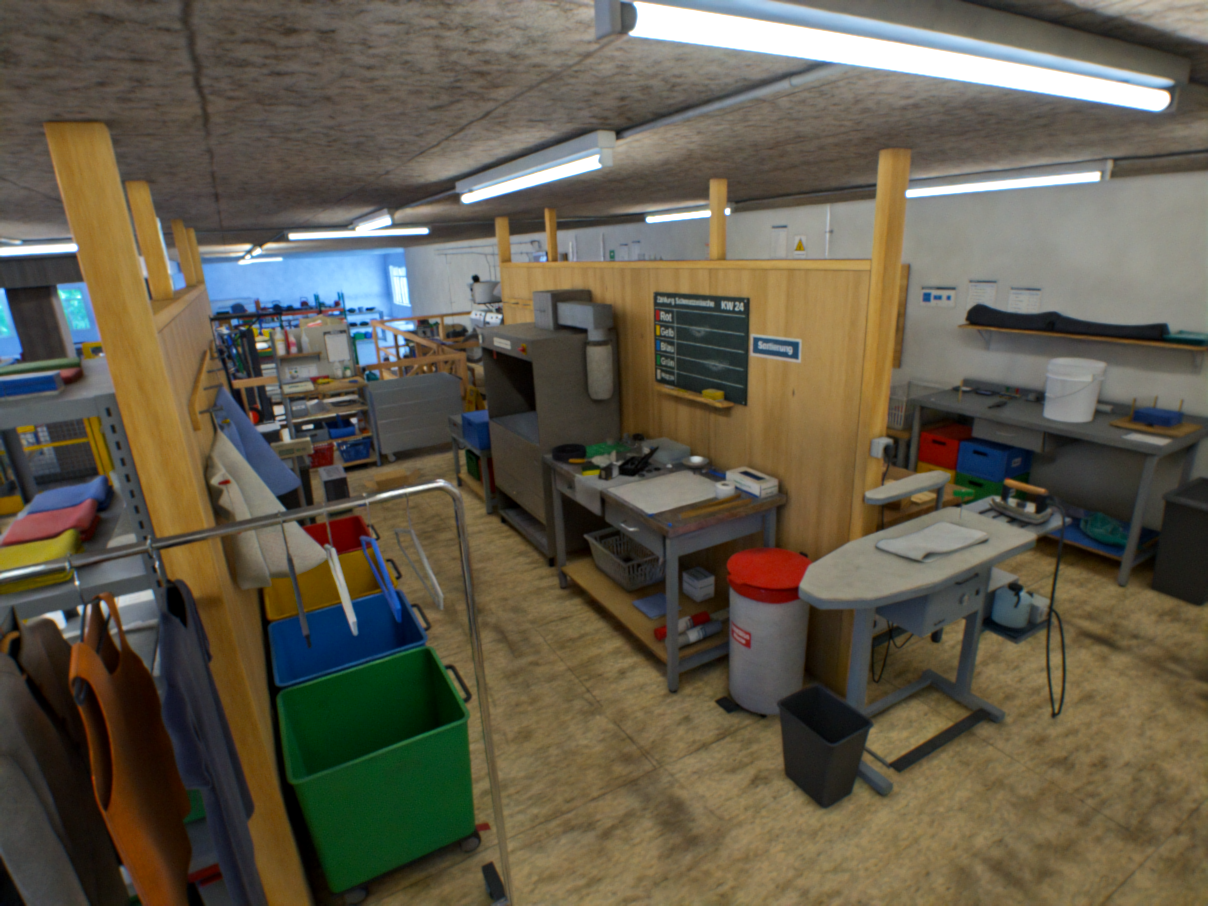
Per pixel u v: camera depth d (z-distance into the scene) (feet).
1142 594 12.080
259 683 6.617
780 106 4.826
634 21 2.088
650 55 3.367
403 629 9.679
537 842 7.684
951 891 6.802
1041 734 8.873
